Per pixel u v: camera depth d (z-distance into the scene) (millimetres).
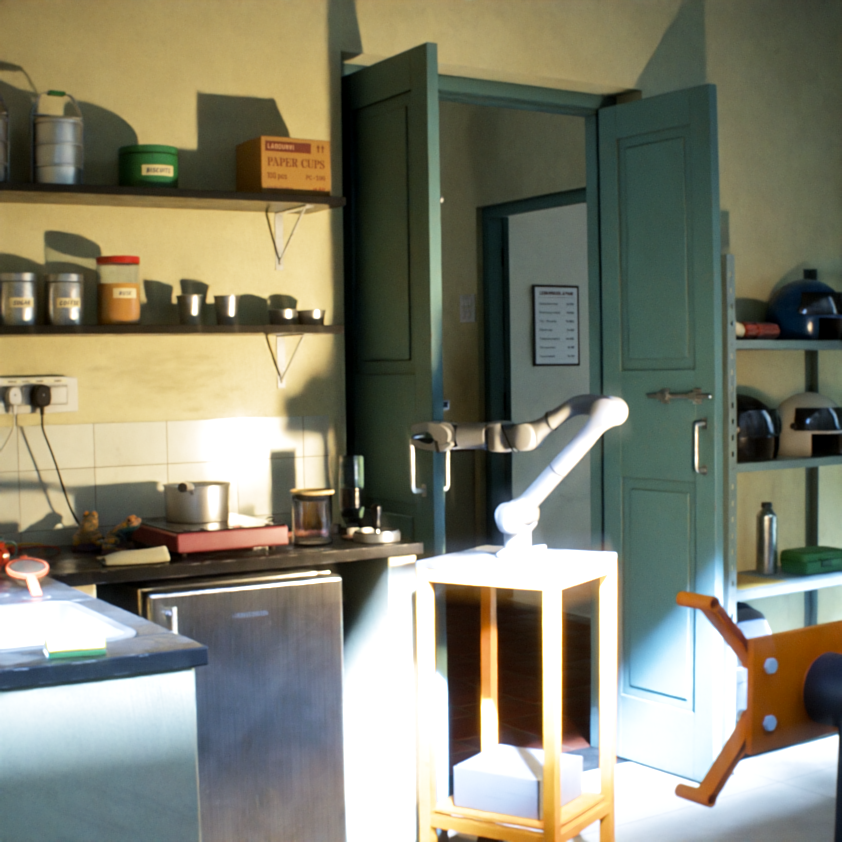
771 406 4711
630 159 4313
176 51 3523
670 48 4428
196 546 3136
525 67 4117
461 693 5441
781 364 4733
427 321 3523
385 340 3725
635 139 4298
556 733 3093
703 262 4059
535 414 8631
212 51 3577
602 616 3349
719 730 4097
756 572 4590
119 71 3443
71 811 2006
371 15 3829
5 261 3305
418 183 3538
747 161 4624
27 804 1969
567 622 6934
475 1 4015
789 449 4495
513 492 8557
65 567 2992
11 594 2618
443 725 3562
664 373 4221
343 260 3913
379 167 3722
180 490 3127
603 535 4539
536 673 5774
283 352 3712
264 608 3182
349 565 3522
